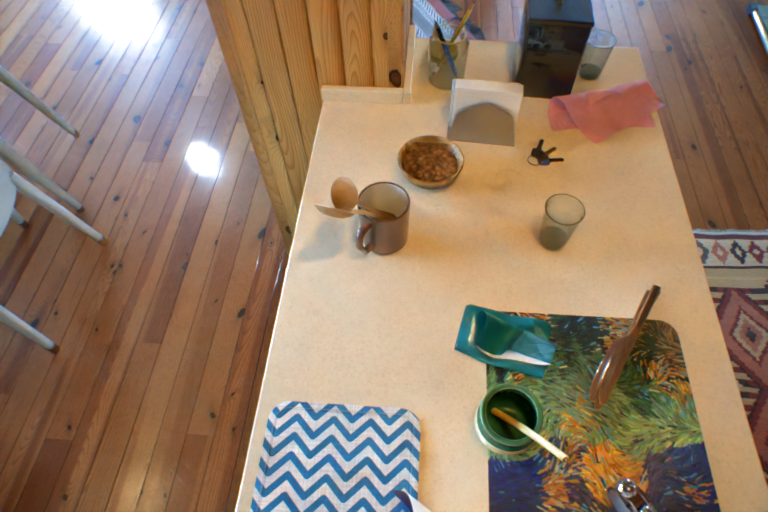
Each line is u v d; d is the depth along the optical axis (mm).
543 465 680
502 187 940
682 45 2637
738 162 2200
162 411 1622
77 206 2012
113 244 1964
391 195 844
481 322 768
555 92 1051
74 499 1485
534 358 727
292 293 821
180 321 1791
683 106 2389
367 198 835
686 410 719
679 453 688
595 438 699
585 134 1012
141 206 2063
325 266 849
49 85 2458
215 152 2222
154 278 1883
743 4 2836
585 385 739
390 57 984
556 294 821
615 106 1043
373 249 851
